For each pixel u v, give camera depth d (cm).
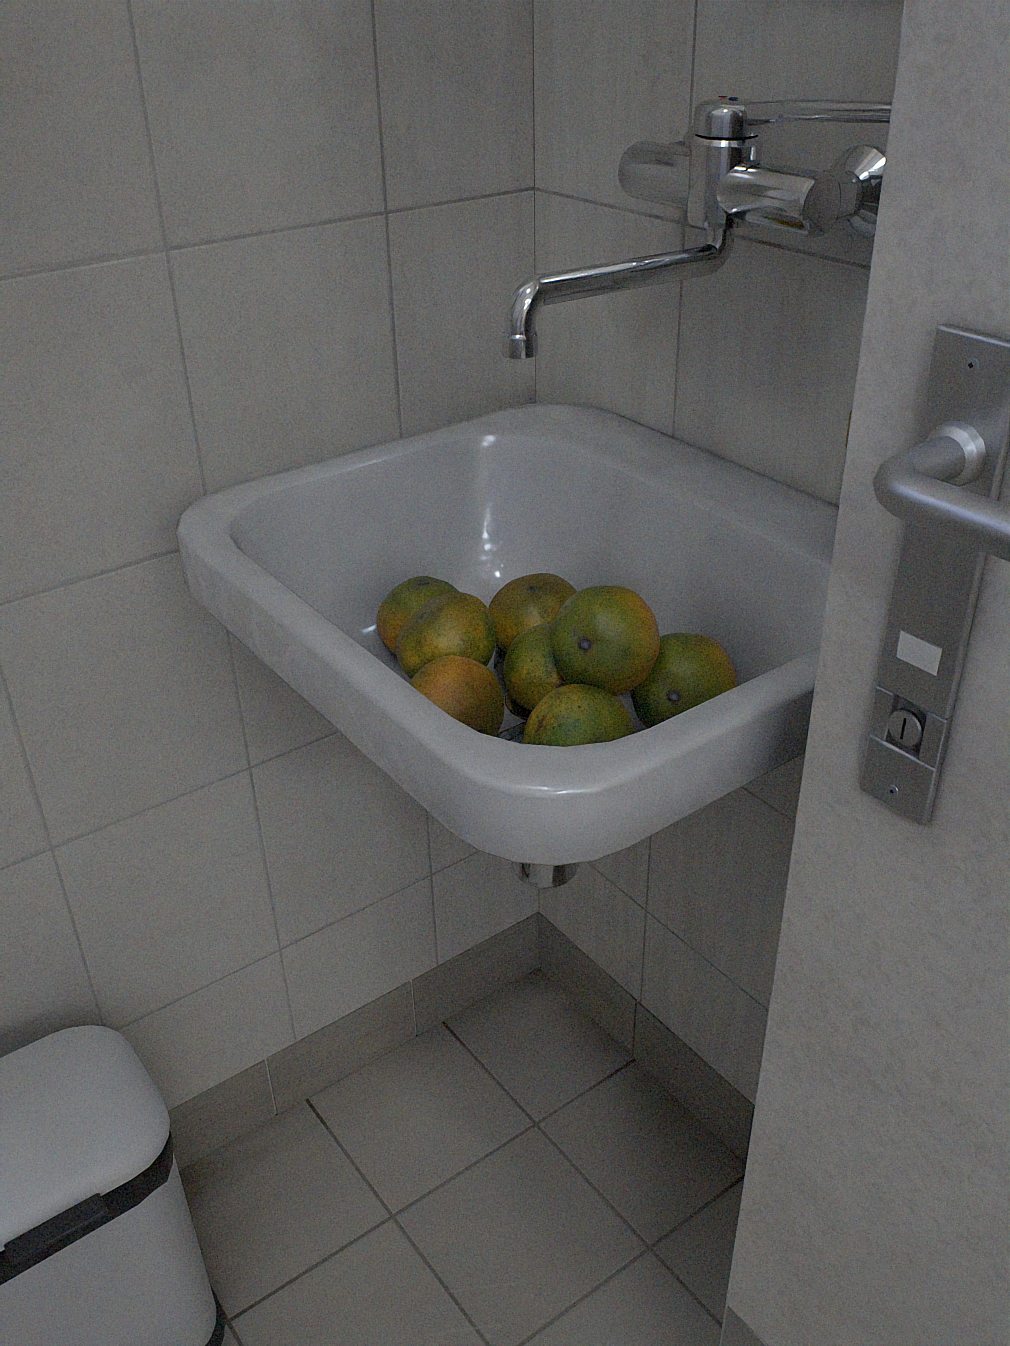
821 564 86.0
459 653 90.1
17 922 110.7
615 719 82.2
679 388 104.3
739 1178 135.6
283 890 129.4
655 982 140.7
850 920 66.5
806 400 93.2
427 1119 143.2
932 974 62.9
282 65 92.4
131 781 111.8
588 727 81.2
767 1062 77.3
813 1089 74.4
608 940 146.4
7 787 104.3
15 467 93.1
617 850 68.4
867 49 78.8
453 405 116.0
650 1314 122.4
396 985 147.6
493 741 67.8
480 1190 135.0
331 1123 142.9
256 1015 135.0
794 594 88.1
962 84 45.2
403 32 97.1
